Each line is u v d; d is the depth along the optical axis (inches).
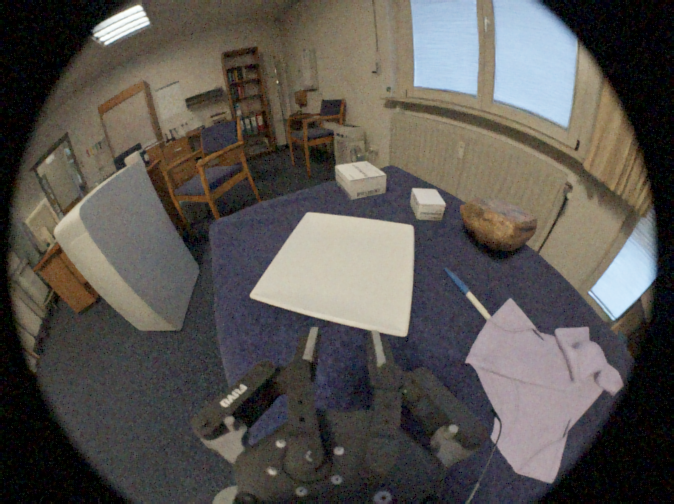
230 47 75.09
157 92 67.81
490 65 26.44
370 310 11.10
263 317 11.54
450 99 42.89
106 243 19.65
